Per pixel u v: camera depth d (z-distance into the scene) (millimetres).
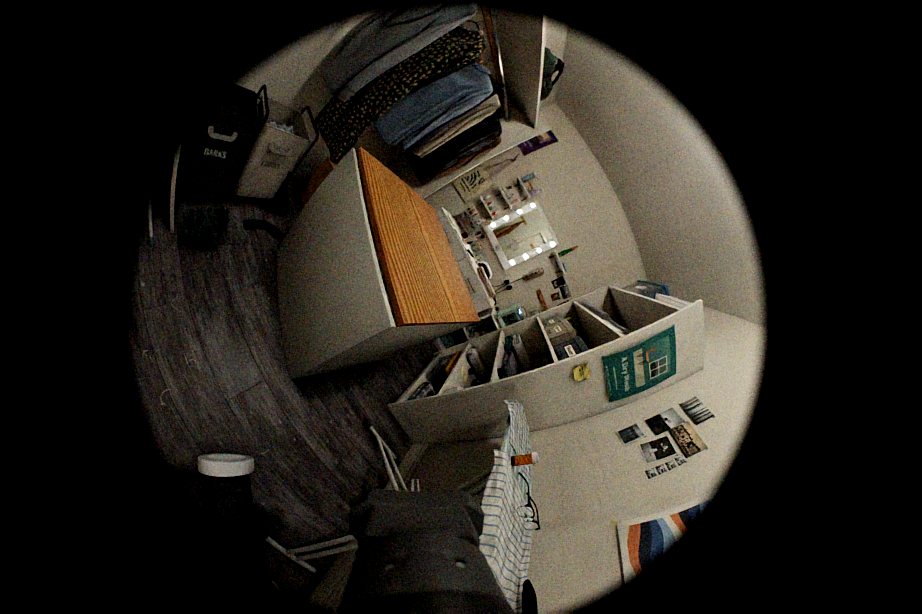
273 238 849
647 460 397
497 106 740
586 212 1470
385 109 581
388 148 1289
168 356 298
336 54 350
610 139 911
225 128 275
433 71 459
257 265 736
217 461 269
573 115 1084
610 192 1313
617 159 993
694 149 343
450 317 668
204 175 359
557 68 607
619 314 1193
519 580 225
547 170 1467
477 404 944
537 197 1592
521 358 1348
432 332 764
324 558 408
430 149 962
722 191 315
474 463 864
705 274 652
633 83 378
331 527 531
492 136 1026
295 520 438
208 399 395
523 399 850
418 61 437
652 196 865
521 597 189
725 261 461
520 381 829
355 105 574
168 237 322
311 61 351
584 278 1664
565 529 367
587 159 1285
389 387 1283
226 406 448
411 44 289
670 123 374
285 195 891
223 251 574
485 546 220
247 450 446
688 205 587
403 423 1192
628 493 350
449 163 1195
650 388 613
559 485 538
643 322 866
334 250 540
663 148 531
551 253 1714
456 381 1277
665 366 561
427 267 662
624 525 267
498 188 1686
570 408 781
